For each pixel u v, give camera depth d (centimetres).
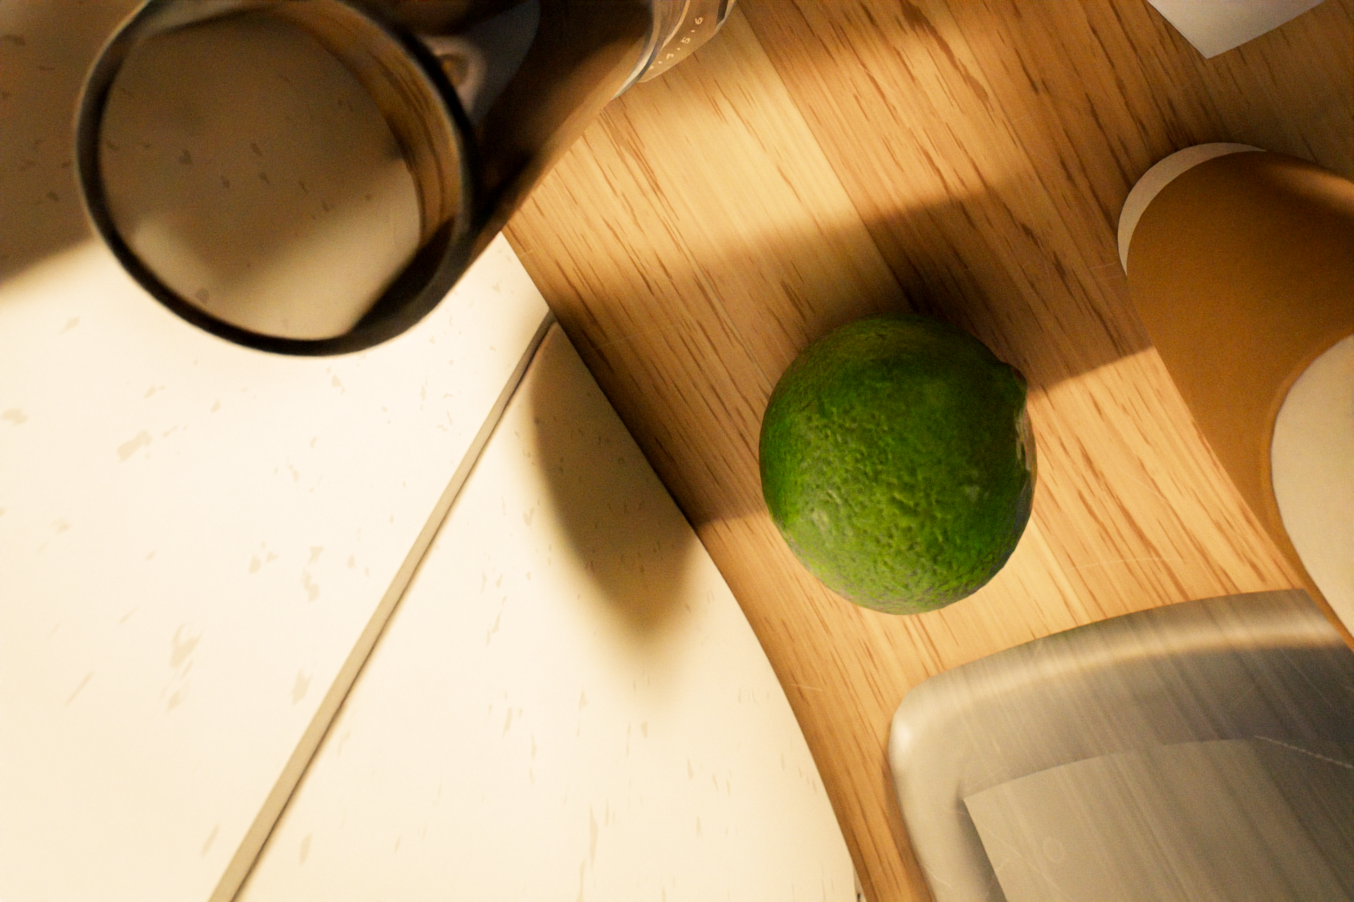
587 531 16.7
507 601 14.0
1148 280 15.1
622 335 19.9
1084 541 19.6
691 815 16.4
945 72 17.9
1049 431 19.2
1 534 9.5
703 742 17.3
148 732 9.9
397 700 11.9
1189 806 20.0
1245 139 17.5
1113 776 20.2
